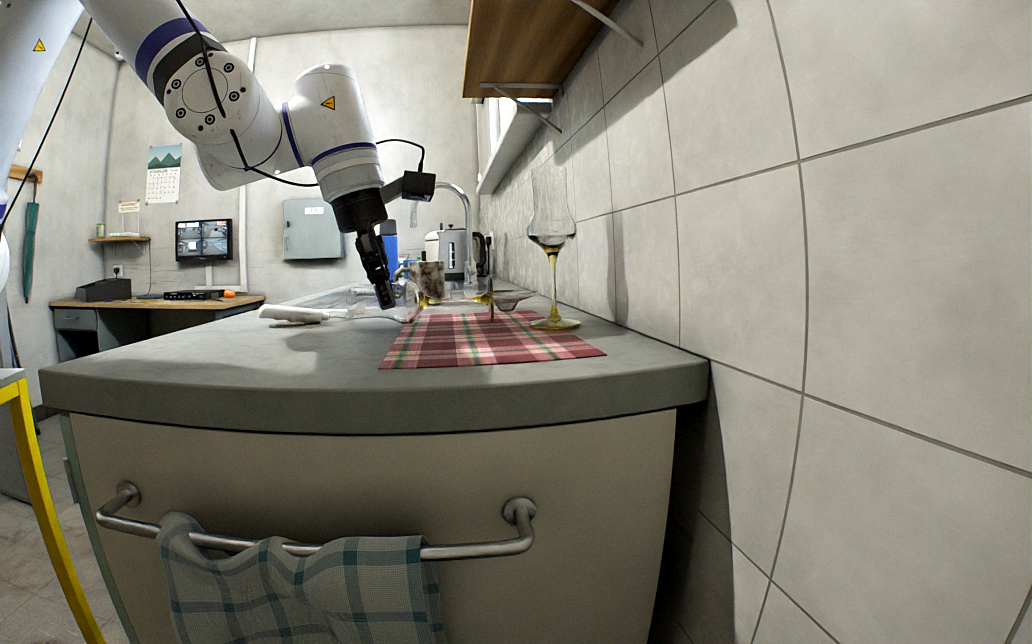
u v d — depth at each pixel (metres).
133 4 0.313
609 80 0.481
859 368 0.160
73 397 0.256
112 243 2.299
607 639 0.286
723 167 0.279
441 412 0.281
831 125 0.175
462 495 0.282
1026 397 0.074
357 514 0.275
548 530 0.286
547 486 0.287
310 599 0.205
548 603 0.284
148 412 0.262
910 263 0.133
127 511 0.257
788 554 0.185
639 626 0.289
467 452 0.284
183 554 0.200
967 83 0.097
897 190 0.139
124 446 0.260
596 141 0.543
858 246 0.164
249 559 0.210
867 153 0.154
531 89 0.727
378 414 0.278
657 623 0.338
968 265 0.104
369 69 2.479
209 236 2.292
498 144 1.036
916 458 0.118
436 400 0.281
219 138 0.344
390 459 0.279
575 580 0.286
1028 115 0.074
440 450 0.282
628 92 0.432
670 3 0.321
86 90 2.041
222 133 0.340
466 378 0.302
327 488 0.274
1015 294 0.083
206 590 0.203
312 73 0.502
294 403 0.273
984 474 0.084
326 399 0.275
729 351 0.275
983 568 0.071
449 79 2.517
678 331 0.351
